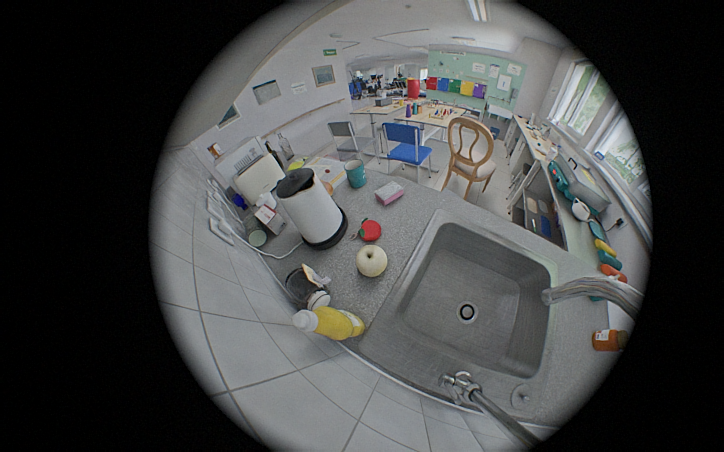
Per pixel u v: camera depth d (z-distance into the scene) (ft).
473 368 0.810
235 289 0.511
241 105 3.368
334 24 3.866
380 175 2.141
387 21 4.489
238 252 0.904
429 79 8.445
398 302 1.169
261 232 1.440
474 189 6.115
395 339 0.996
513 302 1.538
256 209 1.925
